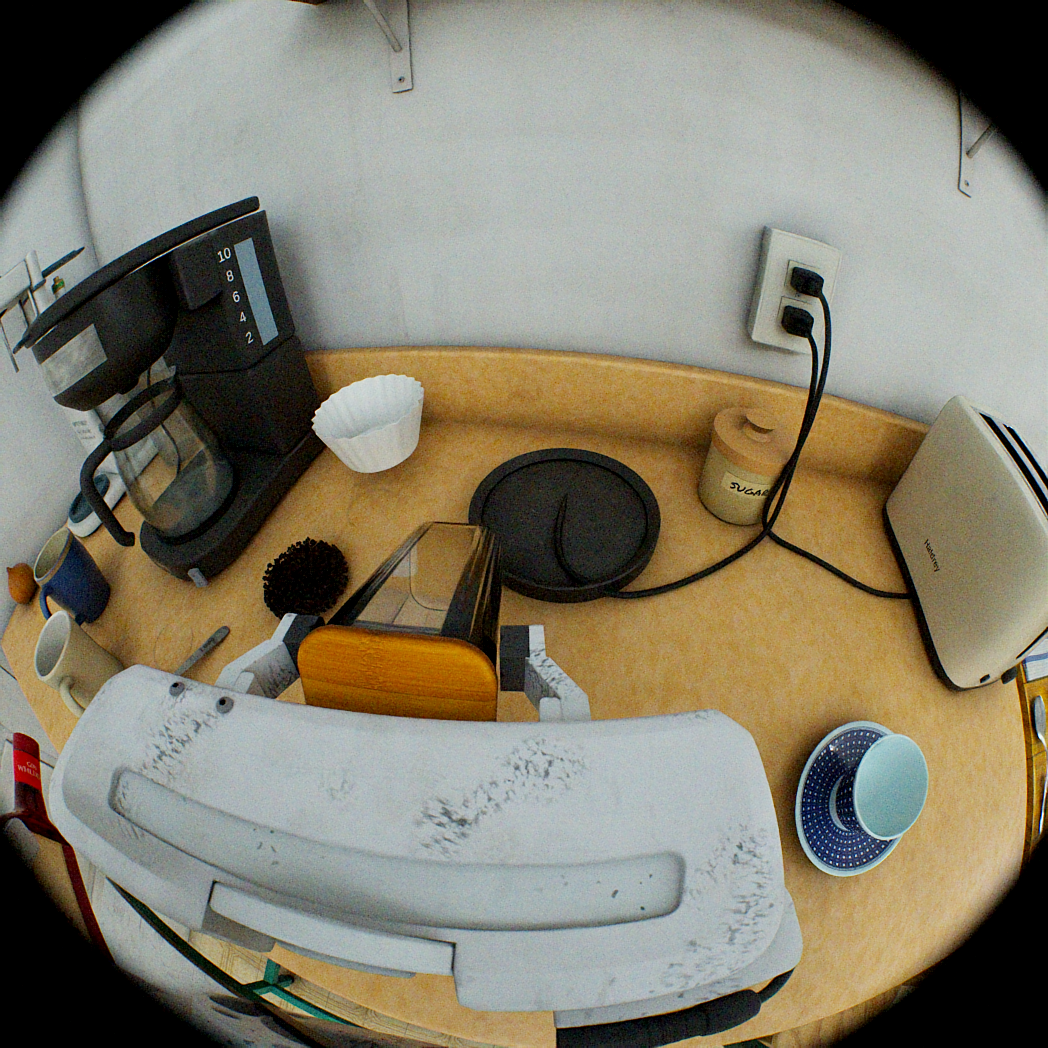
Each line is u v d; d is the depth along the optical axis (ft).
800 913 0.507
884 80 0.364
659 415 1.547
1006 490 0.611
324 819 0.224
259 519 1.373
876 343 1.110
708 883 0.186
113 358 0.692
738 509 1.274
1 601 0.954
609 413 1.594
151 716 0.257
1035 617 0.473
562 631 1.113
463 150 1.004
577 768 0.280
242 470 1.445
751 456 1.127
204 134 0.861
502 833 0.232
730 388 1.385
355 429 1.504
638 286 1.265
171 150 0.878
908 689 0.847
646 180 0.986
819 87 0.528
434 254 1.310
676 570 1.227
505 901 0.192
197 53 0.482
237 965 1.545
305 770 0.257
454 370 1.593
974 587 0.722
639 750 0.291
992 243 0.555
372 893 0.186
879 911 0.415
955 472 0.848
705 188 0.952
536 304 1.396
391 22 0.597
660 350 1.421
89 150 0.651
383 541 1.348
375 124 0.935
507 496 1.389
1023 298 0.596
